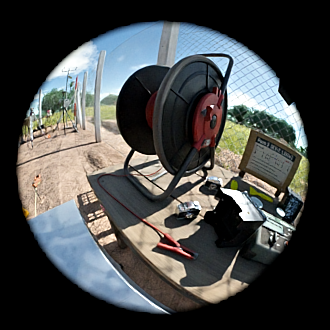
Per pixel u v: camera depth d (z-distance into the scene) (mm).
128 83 251
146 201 292
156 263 158
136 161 475
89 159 1637
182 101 199
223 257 165
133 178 344
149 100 311
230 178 438
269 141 327
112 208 255
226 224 231
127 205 271
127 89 259
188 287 116
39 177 1012
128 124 315
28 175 977
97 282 85
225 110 343
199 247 190
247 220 139
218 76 238
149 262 164
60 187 1015
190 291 109
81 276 83
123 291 84
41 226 119
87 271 94
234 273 127
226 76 231
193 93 208
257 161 388
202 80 206
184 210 238
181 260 166
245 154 422
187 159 263
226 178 435
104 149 2073
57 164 1405
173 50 644
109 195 290
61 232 133
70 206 191
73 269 86
